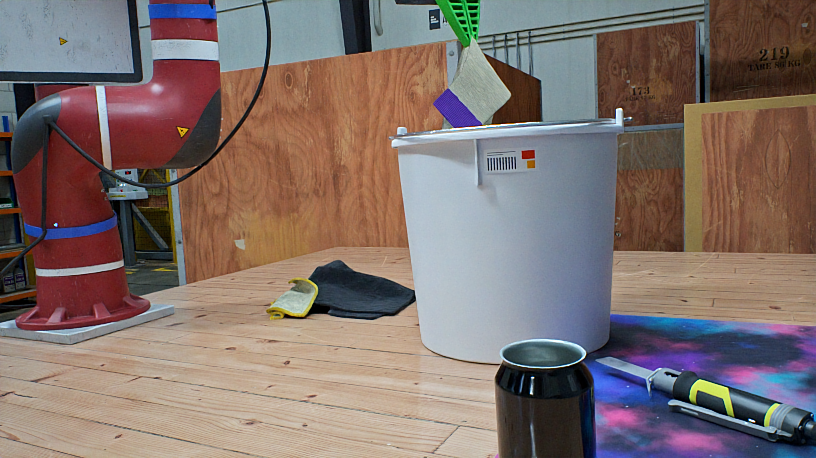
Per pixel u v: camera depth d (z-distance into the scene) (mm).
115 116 969
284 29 11611
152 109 996
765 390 640
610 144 774
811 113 1530
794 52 4826
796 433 518
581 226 749
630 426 572
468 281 761
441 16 10263
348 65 2107
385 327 975
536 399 394
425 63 1996
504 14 9815
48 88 1024
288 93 2215
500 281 746
